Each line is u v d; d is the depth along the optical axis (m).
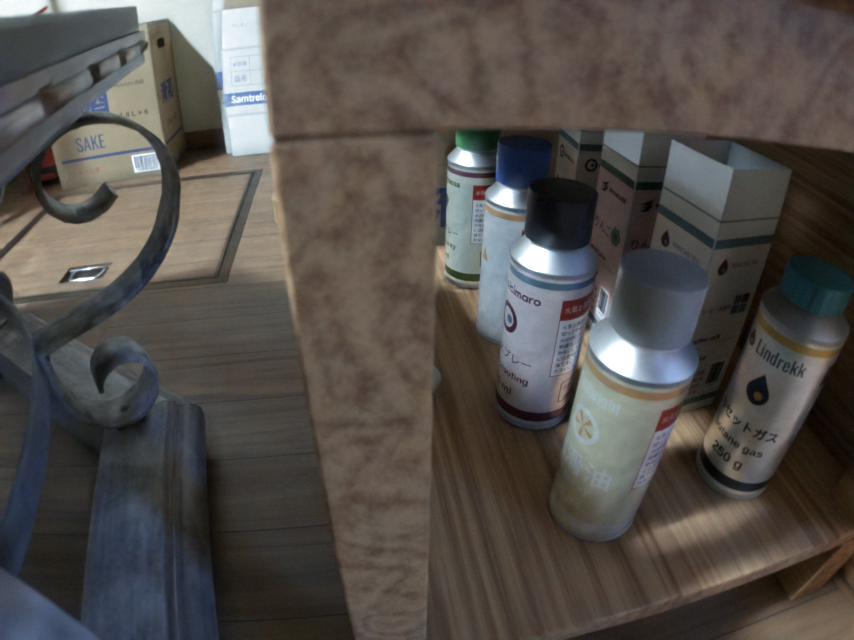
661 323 0.268
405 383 0.169
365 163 0.128
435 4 0.109
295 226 0.135
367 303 0.151
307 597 0.453
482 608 0.327
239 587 0.457
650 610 0.325
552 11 0.113
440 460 0.437
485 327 0.567
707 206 0.368
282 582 0.465
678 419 0.470
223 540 0.500
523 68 0.120
